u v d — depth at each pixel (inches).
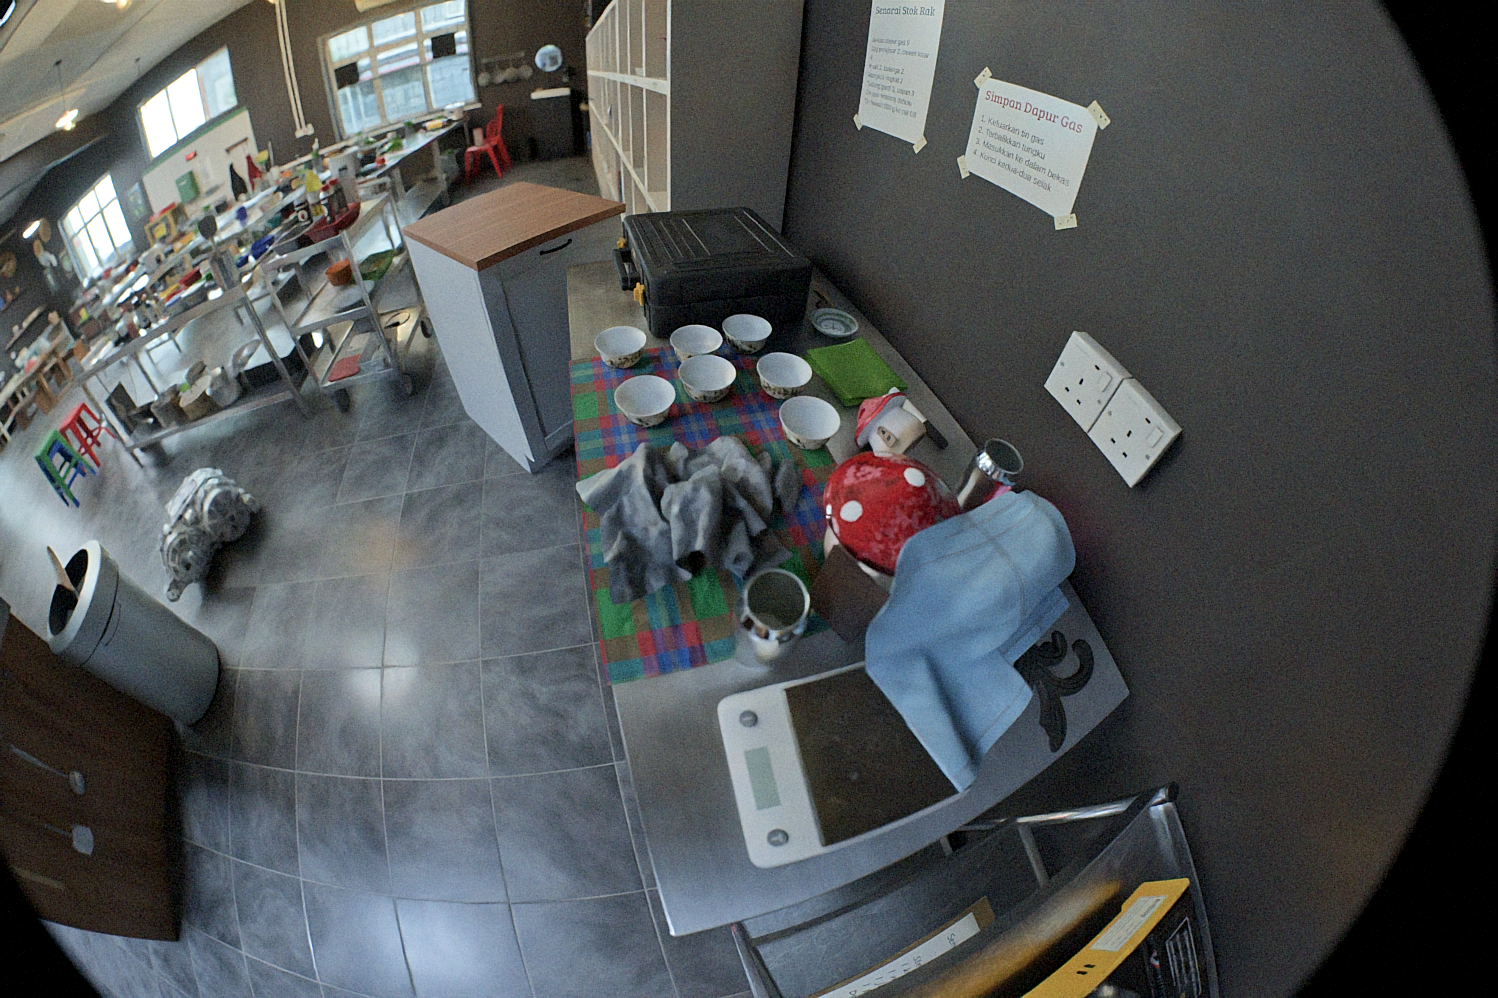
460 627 46.93
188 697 28.09
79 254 95.94
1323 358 5.03
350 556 51.67
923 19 18.92
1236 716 7.74
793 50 33.09
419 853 28.28
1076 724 13.57
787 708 14.47
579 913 26.84
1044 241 17.62
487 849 30.20
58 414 71.52
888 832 11.90
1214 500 10.60
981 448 19.65
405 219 129.36
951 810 12.14
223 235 82.61
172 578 37.62
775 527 21.39
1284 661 6.06
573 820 33.63
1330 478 5.04
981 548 15.29
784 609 17.10
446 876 27.21
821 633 17.77
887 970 12.85
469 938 22.84
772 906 10.27
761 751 13.81
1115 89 10.33
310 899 20.09
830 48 29.15
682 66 32.72
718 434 25.54
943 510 15.83
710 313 31.40
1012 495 17.50
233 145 134.22
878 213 30.84
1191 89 6.87
